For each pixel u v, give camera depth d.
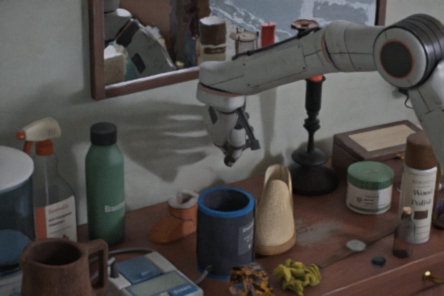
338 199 2.419
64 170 2.255
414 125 2.562
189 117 2.375
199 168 2.442
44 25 2.107
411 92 1.751
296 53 1.882
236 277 2.036
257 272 1.947
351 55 1.807
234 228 2.081
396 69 1.734
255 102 2.457
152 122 2.328
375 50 1.755
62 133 2.220
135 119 2.302
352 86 2.595
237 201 2.156
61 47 2.145
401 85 1.747
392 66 1.736
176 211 2.240
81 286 1.856
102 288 1.938
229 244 2.093
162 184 2.404
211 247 2.102
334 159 2.525
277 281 2.124
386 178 2.339
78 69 2.184
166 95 2.322
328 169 2.479
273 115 2.499
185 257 2.195
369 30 1.788
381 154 2.427
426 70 1.716
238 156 2.272
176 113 2.353
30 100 2.152
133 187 2.365
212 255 2.108
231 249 2.098
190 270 2.153
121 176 2.178
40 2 2.084
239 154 2.268
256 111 2.468
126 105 2.277
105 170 2.149
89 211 2.204
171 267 2.063
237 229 2.084
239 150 2.250
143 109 2.304
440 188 2.457
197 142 2.412
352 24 1.825
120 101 2.266
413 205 2.220
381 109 2.675
